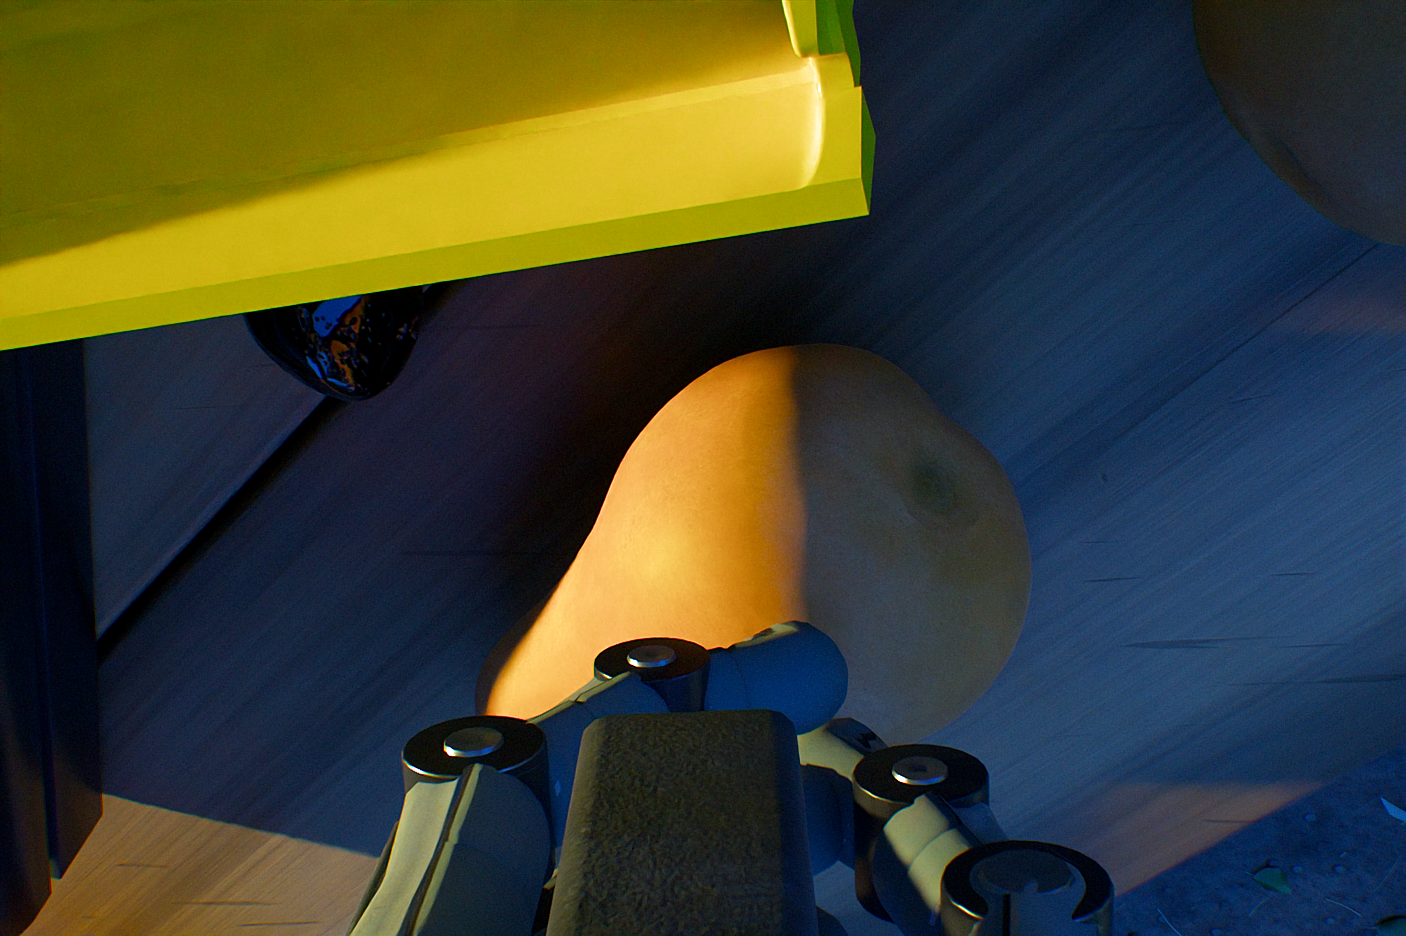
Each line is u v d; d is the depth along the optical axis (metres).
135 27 0.259
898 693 0.237
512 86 0.192
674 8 0.200
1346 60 0.179
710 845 0.092
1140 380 0.274
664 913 0.086
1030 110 0.252
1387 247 0.255
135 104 0.224
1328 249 0.256
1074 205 0.259
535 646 0.287
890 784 0.198
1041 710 0.317
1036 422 0.282
